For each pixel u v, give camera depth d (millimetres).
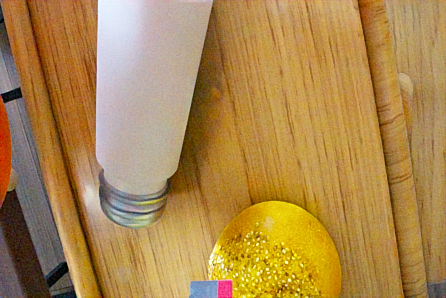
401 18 380
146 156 231
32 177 1200
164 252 288
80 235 296
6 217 300
